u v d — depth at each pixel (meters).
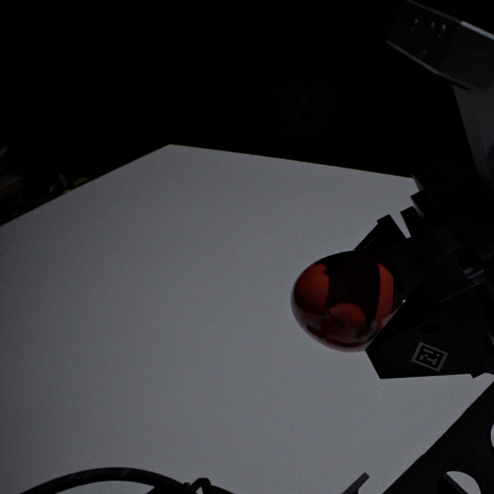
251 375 0.928
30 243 1.222
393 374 0.446
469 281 0.404
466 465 0.271
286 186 1.407
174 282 1.112
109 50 2.593
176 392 0.899
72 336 0.995
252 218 1.291
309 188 1.399
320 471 0.795
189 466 0.798
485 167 0.444
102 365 0.942
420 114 2.546
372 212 1.314
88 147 2.133
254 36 2.306
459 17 2.612
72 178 2.185
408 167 2.338
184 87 2.578
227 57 2.665
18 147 2.147
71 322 1.023
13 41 2.233
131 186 1.413
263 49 2.318
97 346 0.976
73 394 0.894
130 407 0.875
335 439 0.836
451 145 2.503
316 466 0.801
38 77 2.070
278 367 0.942
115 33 2.497
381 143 2.506
